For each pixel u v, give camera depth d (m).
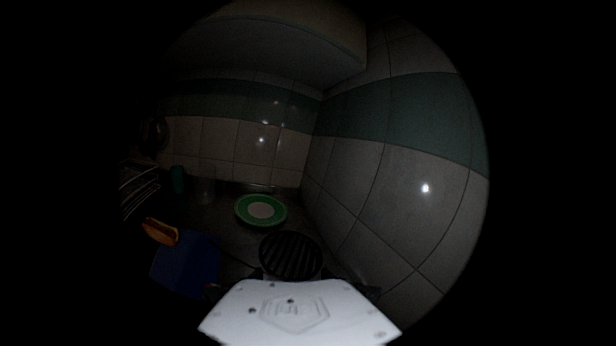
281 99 0.434
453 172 0.057
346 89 0.321
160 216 0.125
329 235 0.333
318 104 0.503
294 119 0.491
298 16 0.073
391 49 0.103
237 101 0.363
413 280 0.063
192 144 0.332
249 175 0.499
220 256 0.167
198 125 0.319
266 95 0.403
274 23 0.085
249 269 0.172
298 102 0.466
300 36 0.137
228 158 0.434
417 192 0.123
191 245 0.141
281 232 0.314
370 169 0.235
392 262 0.125
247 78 0.335
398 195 0.160
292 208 0.498
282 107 0.450
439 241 0.056
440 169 0.082
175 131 0.260
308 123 0.521
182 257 0.095
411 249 0.101
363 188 0.248
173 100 0.190
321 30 0.111
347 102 0.319
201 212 0.264
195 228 0.195
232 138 0.414
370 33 0.130
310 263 0.222
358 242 0.224
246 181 0.502
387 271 0.124
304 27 0.103
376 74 0.188
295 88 0.434
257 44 0.162
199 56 0.116
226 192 0.446
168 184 0.264
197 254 0.132
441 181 0.079
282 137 0.500
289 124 0.491
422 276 0.051
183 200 0.256
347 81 0.313
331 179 0.374
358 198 0.258
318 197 0.436
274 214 0.411
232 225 0.285
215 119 0.350
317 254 0.267
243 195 0.446
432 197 0.093
